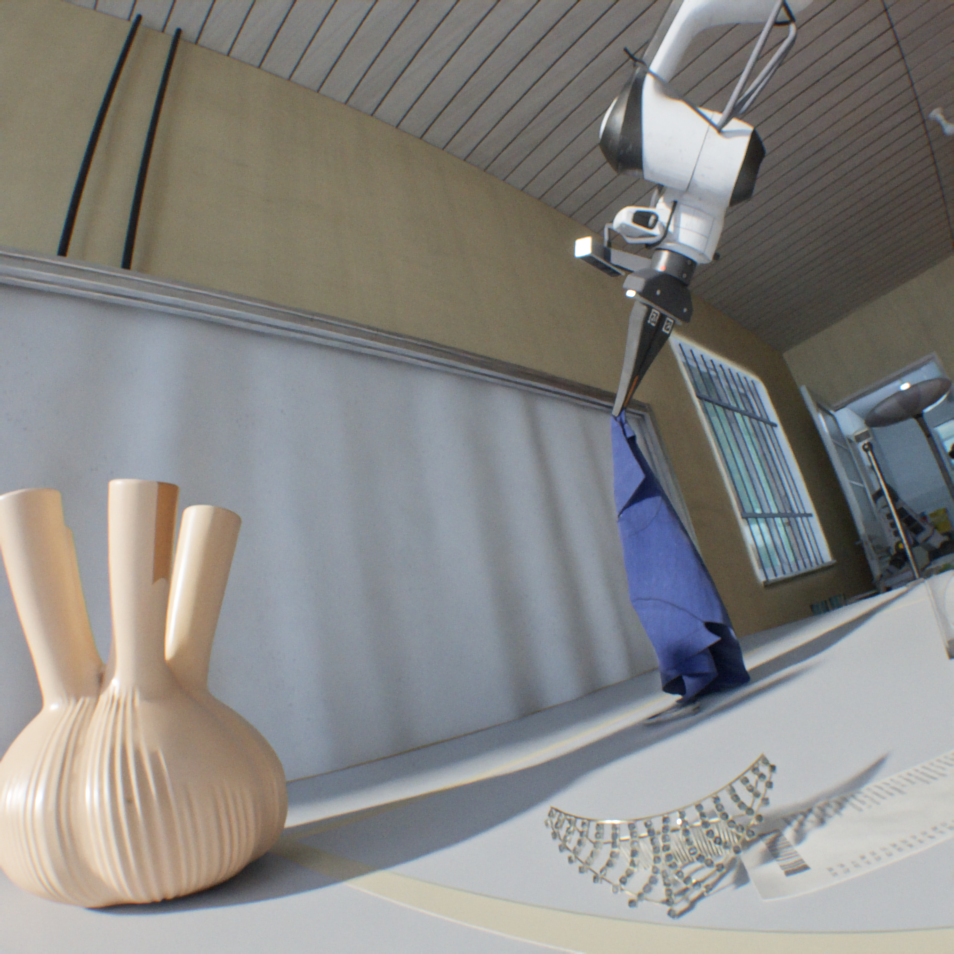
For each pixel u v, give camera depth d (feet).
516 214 6.697
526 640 3.514
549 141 6.406
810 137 6.857
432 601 3.177
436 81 5.312
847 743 0.877
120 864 0.671
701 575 1.958
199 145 3.776
